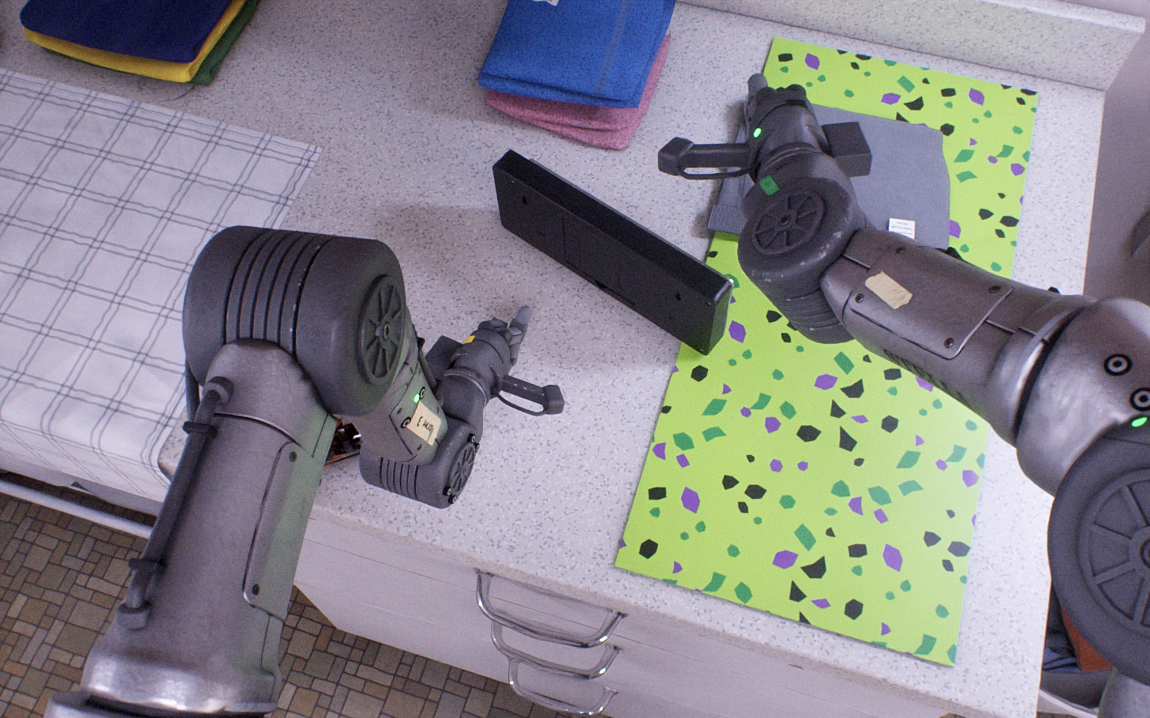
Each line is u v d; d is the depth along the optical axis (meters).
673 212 0.961
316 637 1.650
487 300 0.923
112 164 1.000
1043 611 0.788
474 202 0.971
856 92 1.016
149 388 0.890
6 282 0.942
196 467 0.432
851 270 0.452
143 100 1.036
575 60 0.962
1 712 1.608
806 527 0.819
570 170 0.986
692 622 0.792
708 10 1.075
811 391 0.872
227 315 0.453
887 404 0.865
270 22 1.080
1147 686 0.323
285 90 1.038
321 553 1.115
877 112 1.005
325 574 1.212
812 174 0.502
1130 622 0.313
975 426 0.854
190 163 0.998
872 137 0.976
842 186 0.475
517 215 0.918
